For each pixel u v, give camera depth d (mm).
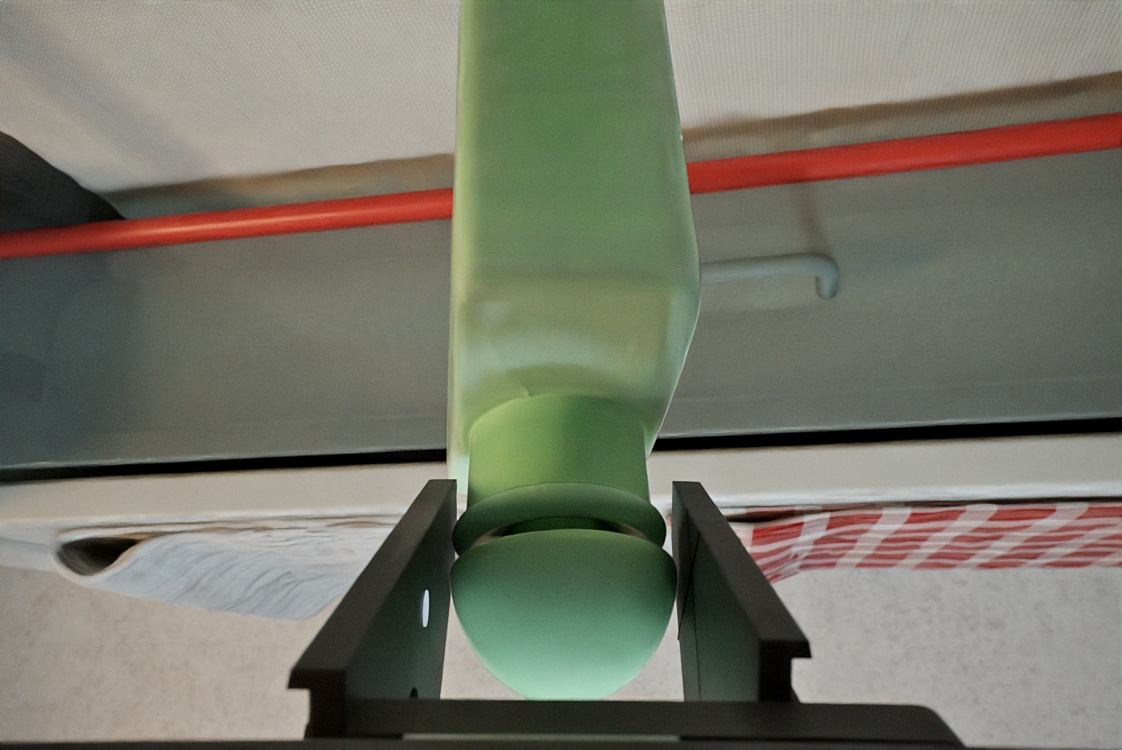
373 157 523
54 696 838
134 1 407
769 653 87
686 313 141
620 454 148
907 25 417
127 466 626
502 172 145
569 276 137
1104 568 689
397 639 105
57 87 467
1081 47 433
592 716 84
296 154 521
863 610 715
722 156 520
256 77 456
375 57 439
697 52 433
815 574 729
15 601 873
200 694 809
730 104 472
